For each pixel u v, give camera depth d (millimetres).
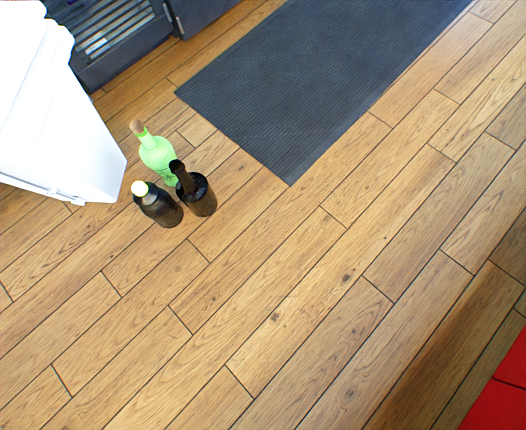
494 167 906
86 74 970
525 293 770
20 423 734
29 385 764
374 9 1183
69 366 775
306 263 835
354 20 1167
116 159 921
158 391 741
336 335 762
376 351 743
